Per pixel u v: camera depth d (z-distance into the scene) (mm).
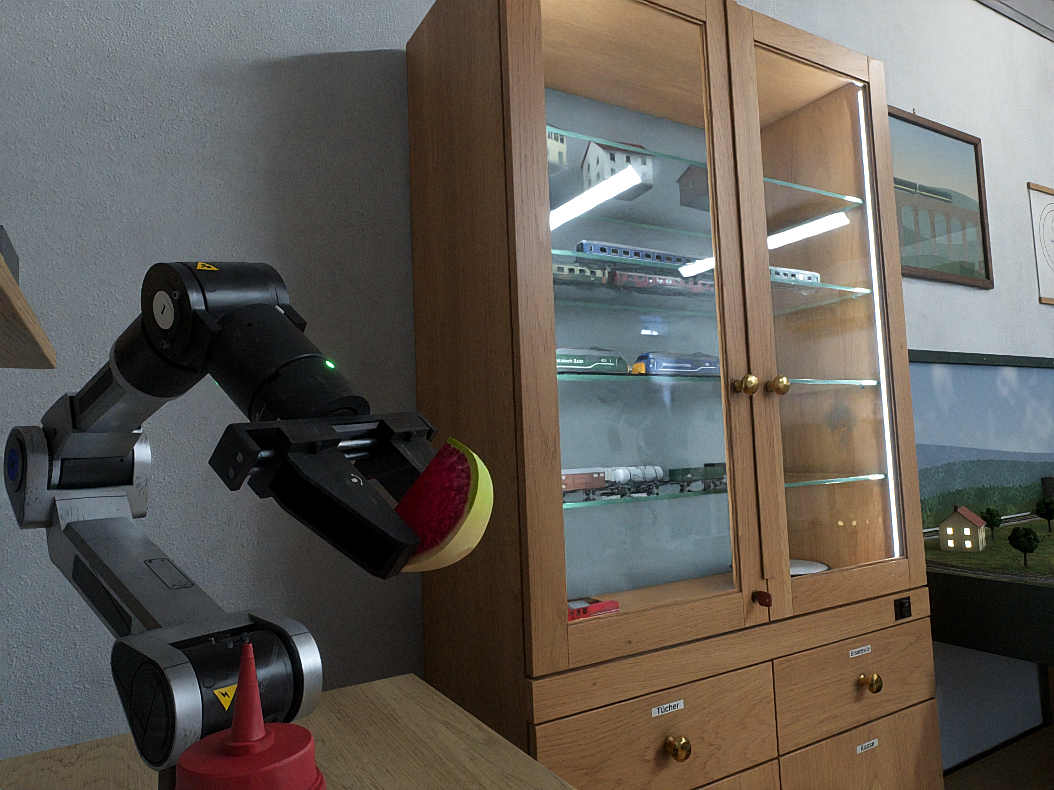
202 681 388
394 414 441
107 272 1046
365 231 1256
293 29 1221
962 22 2410
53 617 977
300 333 424
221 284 427
